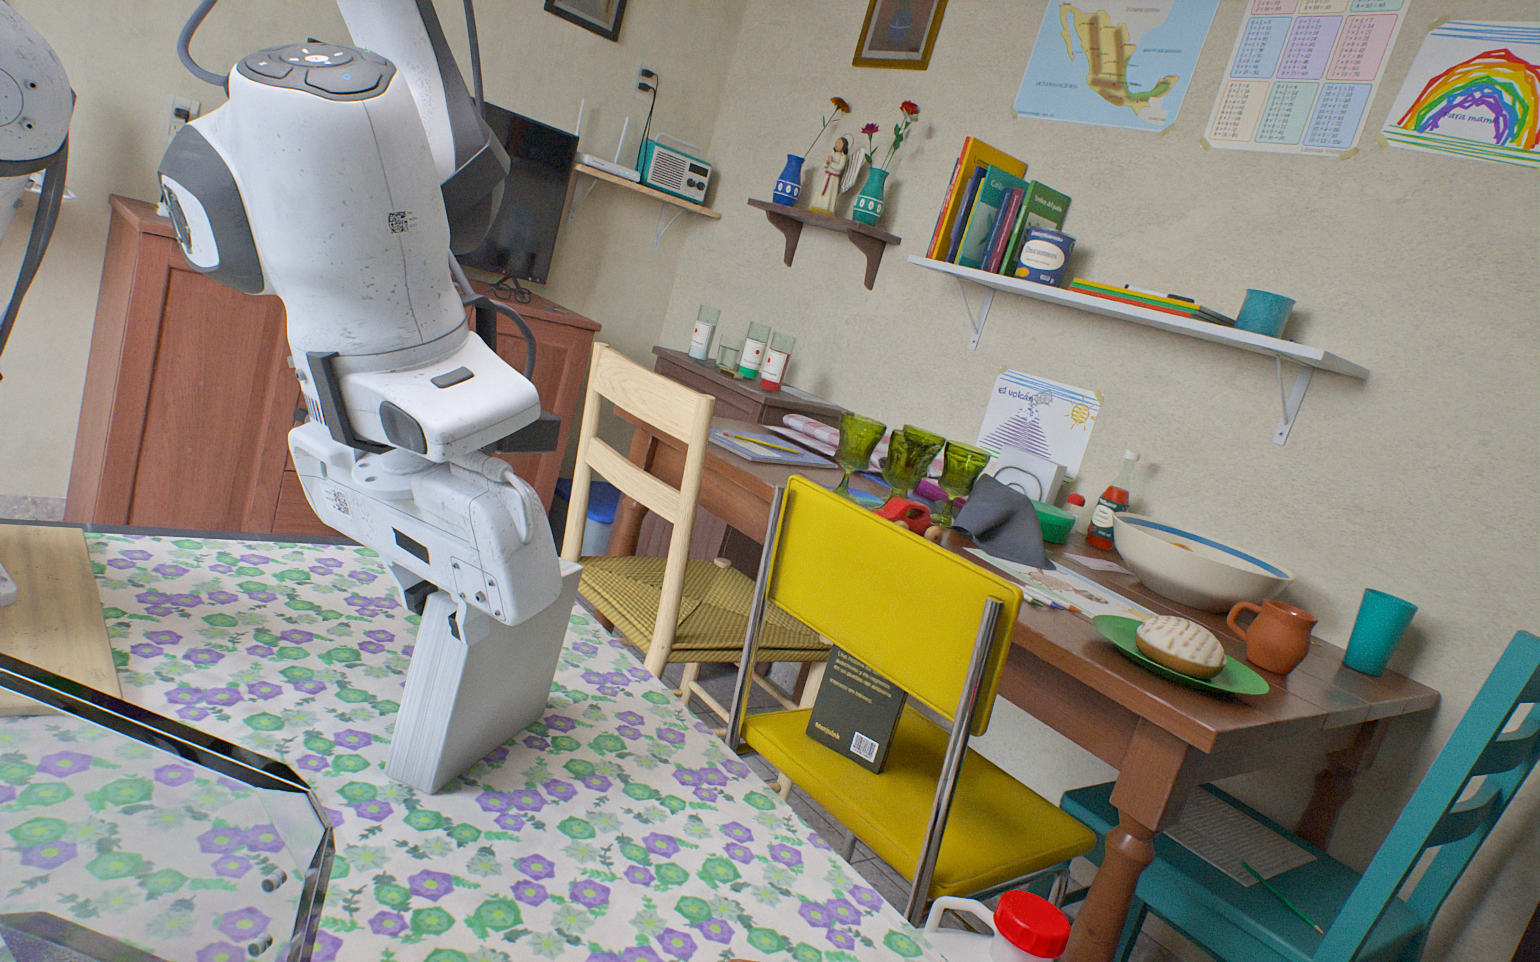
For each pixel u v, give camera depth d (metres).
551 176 2.860
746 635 1.441
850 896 0.674
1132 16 2.220
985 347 2.431
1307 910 1.462
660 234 3.302
